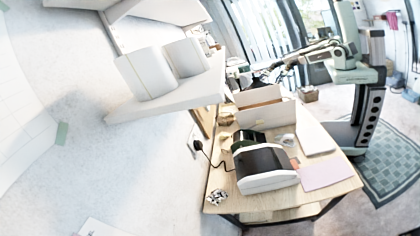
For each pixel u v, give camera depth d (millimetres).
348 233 346
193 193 460
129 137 317
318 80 2495
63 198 128
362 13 1572
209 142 809
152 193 298
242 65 2120
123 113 240
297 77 2398
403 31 883
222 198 451
